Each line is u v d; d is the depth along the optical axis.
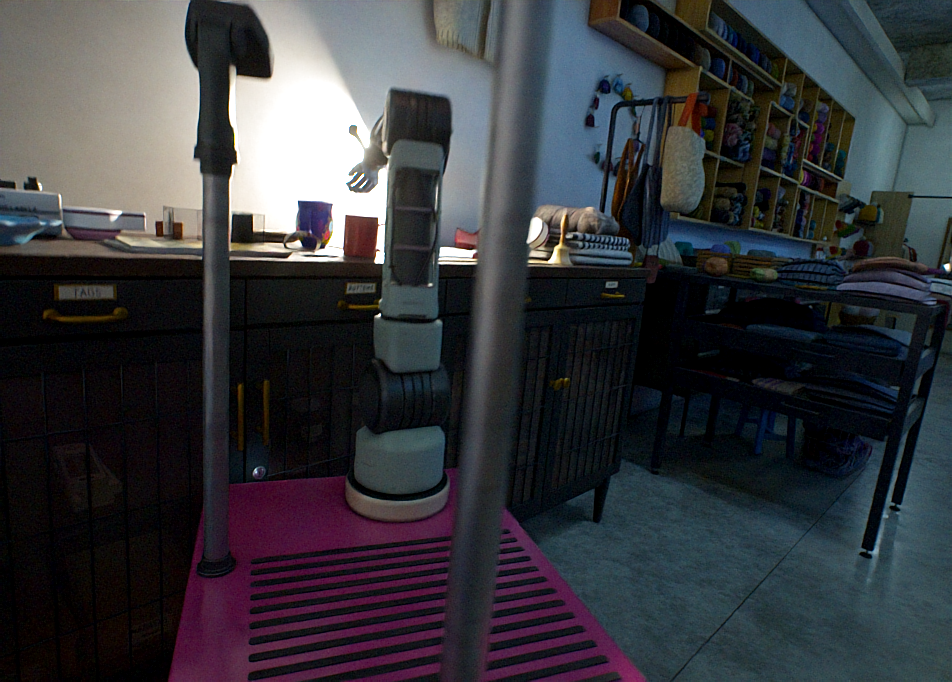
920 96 6.859
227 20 0.664
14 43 1.278
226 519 0.791
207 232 0.703
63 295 0.861
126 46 1.424
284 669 0.638
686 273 2.683
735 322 2.813
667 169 2.276
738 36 3.462
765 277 2.506
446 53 2.128
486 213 0.421
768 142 3.859
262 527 0.919
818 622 1.807
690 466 2.994
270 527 0.922
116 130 1.444
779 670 1.582
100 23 1.379
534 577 0.855
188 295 0.992
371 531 0.940
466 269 1.455
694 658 1.597
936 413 4.584
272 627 0.702
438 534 0.952
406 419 0.973
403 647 0.688
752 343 2.460
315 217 1.481
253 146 1.695
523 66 0.394
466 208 2.357
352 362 1.271
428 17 2.040
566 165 2.766
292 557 0.845
